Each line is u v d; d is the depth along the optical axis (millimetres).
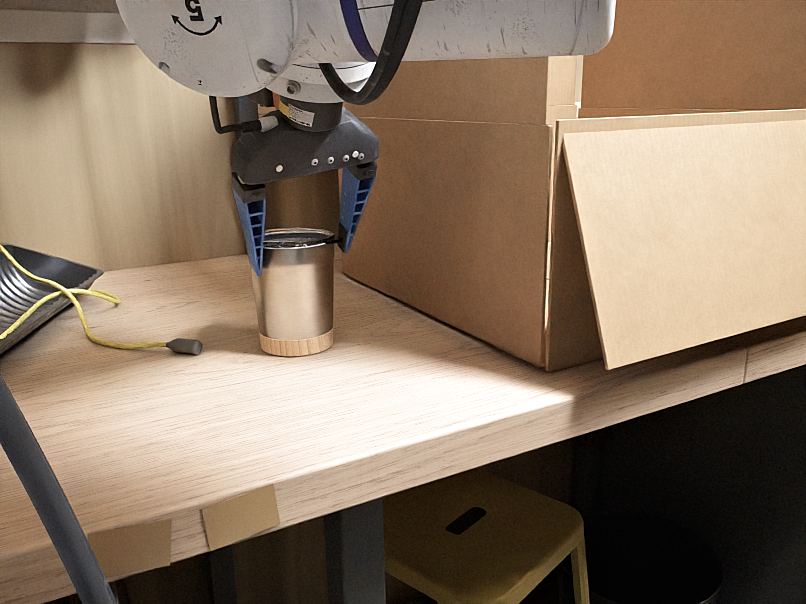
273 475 473
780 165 700
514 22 325
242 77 361
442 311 760
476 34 336
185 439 525
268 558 1299
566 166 574
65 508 180
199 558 1231
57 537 179
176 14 348
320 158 587
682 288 617
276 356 689
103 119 991
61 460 498
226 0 337
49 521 177
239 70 359
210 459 495
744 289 655
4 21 905
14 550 399
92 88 975
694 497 1373
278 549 1305
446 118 696
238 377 639
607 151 592
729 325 640
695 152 644
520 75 590
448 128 696
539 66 569
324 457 495
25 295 871
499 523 923
